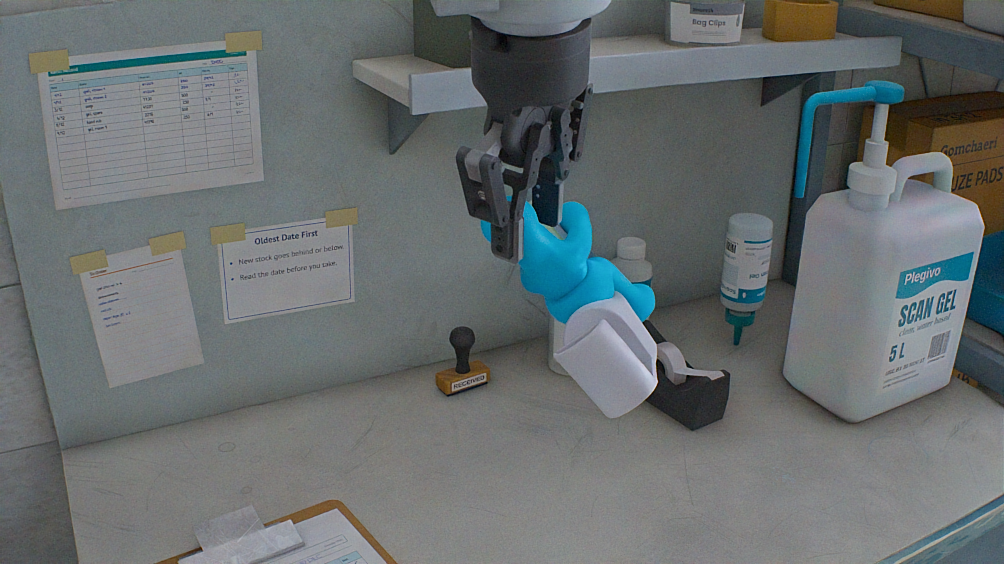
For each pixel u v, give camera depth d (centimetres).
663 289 126.0
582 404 104.8
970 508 85.8
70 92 82.1
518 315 116.4
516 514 87.1
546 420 101.8
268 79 90.7
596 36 106.0
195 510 86.9
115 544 81.8
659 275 124.7
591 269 68.7
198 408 101.0
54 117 82.3
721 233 127.1
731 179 124.1
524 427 100.6
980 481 89.8
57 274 88.2
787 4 104.4
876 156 91.7
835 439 97.7
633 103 112.0
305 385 106.2
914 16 111.6
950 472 91.4
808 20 104.3
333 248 101.1
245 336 100.4
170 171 89.6
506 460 95.0
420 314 109.7
